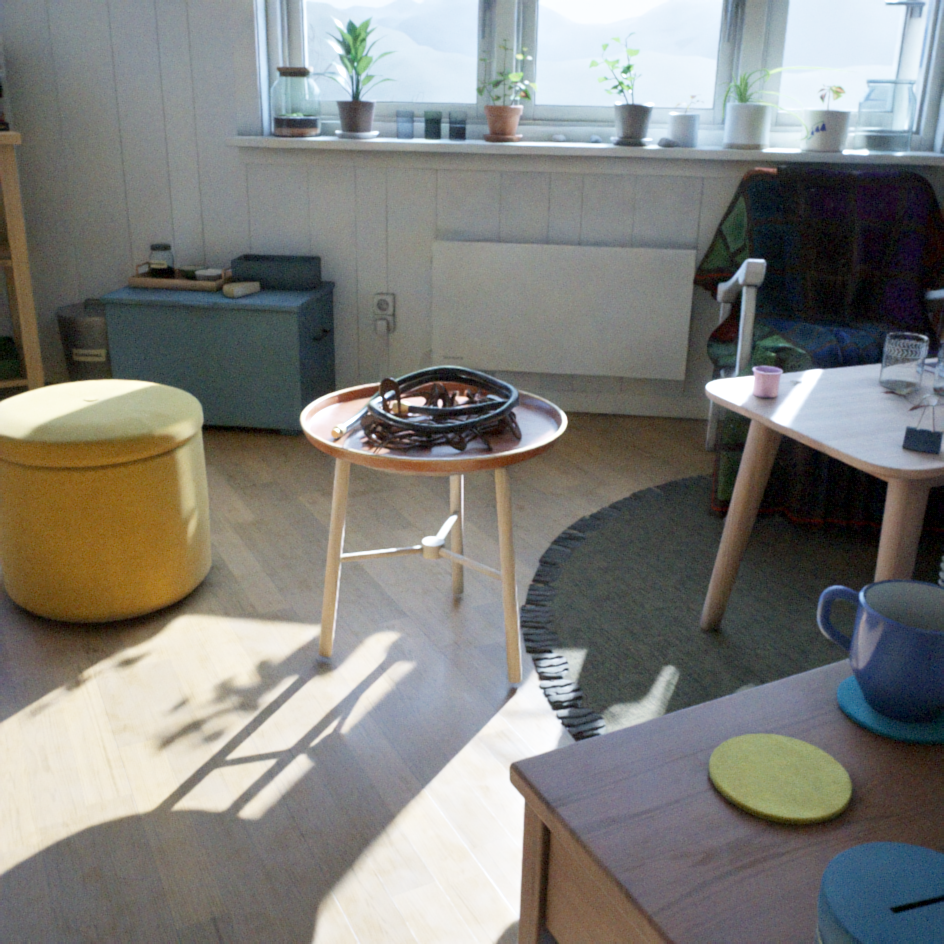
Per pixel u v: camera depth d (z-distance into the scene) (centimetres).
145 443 190.3
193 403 207.4
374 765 160.5
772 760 71.8
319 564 227.5
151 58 318.8
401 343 339.7
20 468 187.7
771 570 227.9
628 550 236.5
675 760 72.5
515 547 237.8
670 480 280.7
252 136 318.0
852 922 45.9
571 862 68.4
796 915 59.0
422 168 318.2
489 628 201.9
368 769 159.5
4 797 151.7
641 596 215.1
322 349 325.0
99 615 197.2
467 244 315.7
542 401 189.8
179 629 199.3
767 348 251.6
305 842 143.9
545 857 71.3
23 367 325.5
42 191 338.3
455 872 138.9
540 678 184.6
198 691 179.1
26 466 187.4
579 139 317.1
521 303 319.8
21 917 129.9
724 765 71.2
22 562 195.2
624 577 223.4
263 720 171.3
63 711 172.7
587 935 67.8
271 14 316.6
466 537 242.6
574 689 181.8
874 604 79.8
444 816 149.6
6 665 185.9
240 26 310.7
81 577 193.7
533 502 264.0
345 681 183.0
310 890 135.3
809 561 232.7
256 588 216.2
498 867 139.9
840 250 278.6
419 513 255.8
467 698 178.6
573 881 68.5
